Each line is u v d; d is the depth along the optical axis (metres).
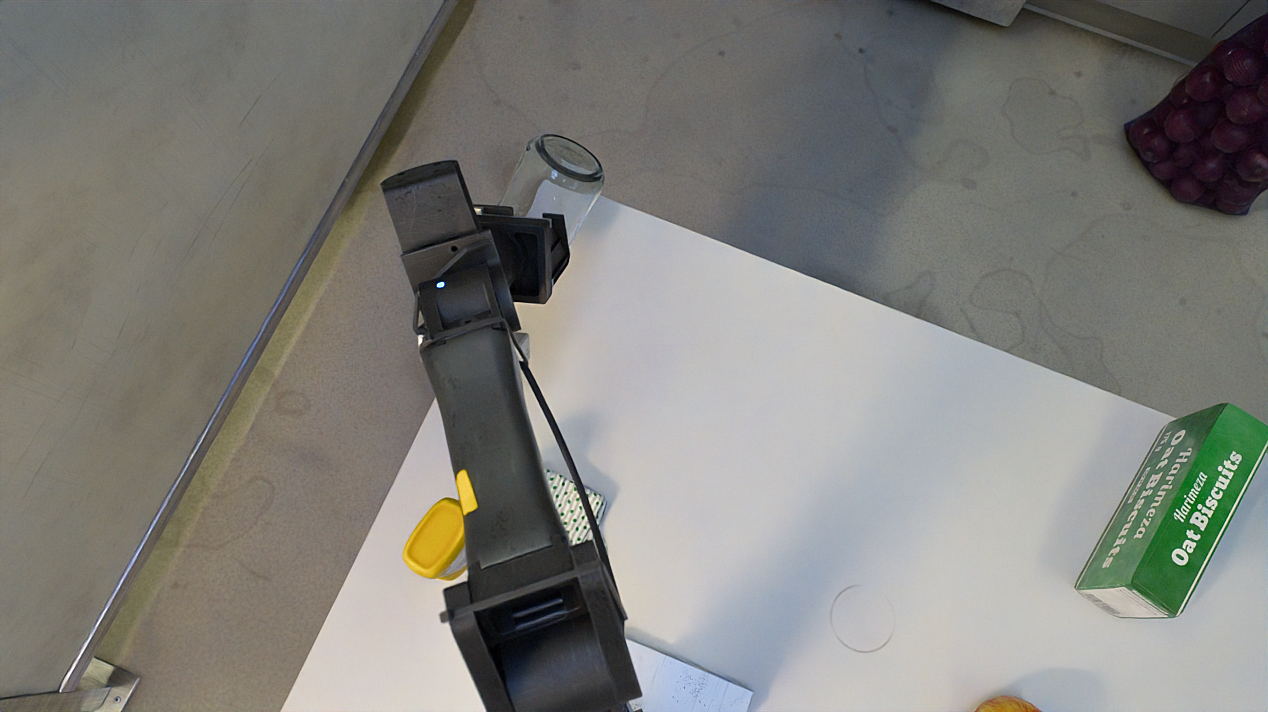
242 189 1.391
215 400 1.553
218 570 1.647
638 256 1.034
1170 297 1.826
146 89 1.118
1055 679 0.916
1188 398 1.769
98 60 1.030
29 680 1.357
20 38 0.924
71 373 1.186
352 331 1.775
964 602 0.935
